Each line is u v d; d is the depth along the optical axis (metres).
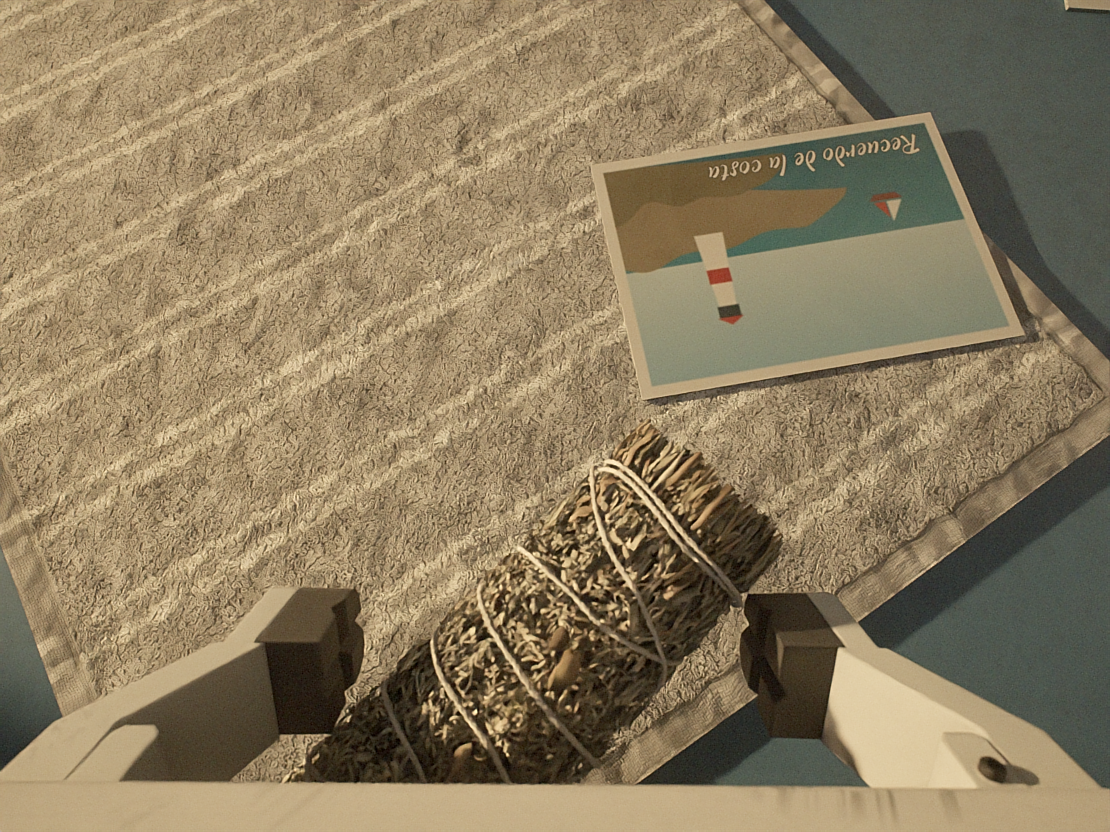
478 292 0.224
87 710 0.071
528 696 0.093
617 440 0.207
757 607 0.098
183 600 0.194
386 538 0.199
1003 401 0.209
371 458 0.206
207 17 0.263
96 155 0.244
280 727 0.090
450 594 0.193
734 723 0.185
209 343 0.219
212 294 0.225
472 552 0.197
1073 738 0.183
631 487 0.097
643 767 0.179
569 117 0.245
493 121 0.245
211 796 0.052
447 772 0.080
